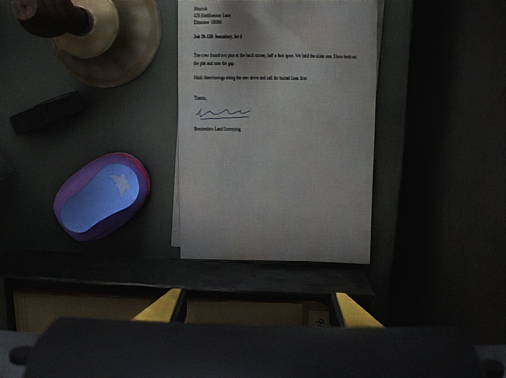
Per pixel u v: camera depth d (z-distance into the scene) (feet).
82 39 1.201
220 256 1.474
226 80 1.391
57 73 1.411
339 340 0.299
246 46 1.373
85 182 1.372
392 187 1.435
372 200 1.443
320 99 1.389
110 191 1.320
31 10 0.876
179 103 1.407
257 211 1.448
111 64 1.328
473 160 1.168
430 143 1.490
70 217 1.316
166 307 0.669
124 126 1.430
